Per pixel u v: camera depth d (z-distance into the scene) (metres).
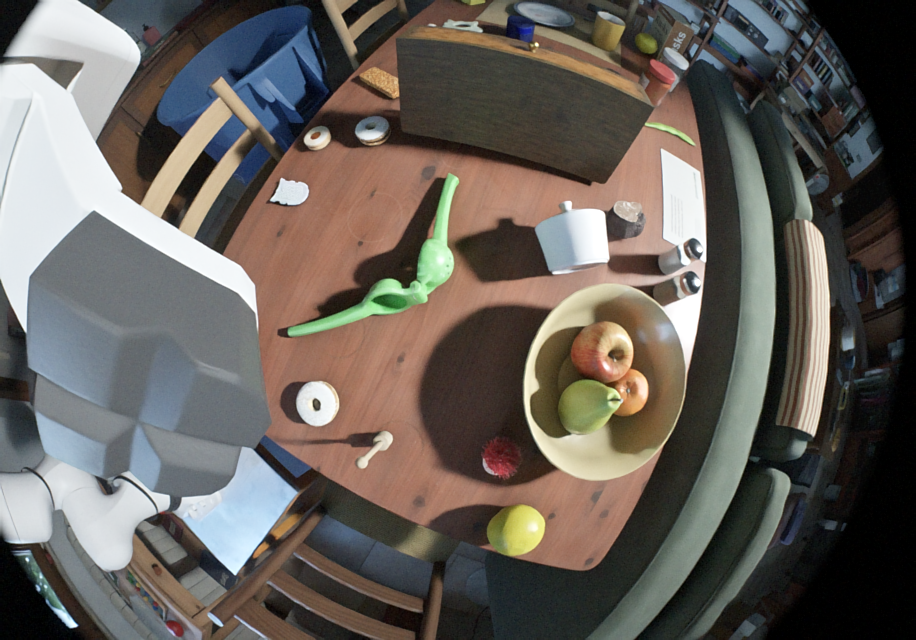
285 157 0.481
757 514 0.166
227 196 1.408
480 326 0.382
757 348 0.277
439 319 0.389
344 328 0.397
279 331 0.405
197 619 0.311
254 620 0.222
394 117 0.477
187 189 1.229
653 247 0.381
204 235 1.365
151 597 0.281
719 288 0.372
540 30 0.525
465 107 0.360
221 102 0.448
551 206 0.411
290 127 0.805
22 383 0.509
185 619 0.276
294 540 0.451
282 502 0.465
